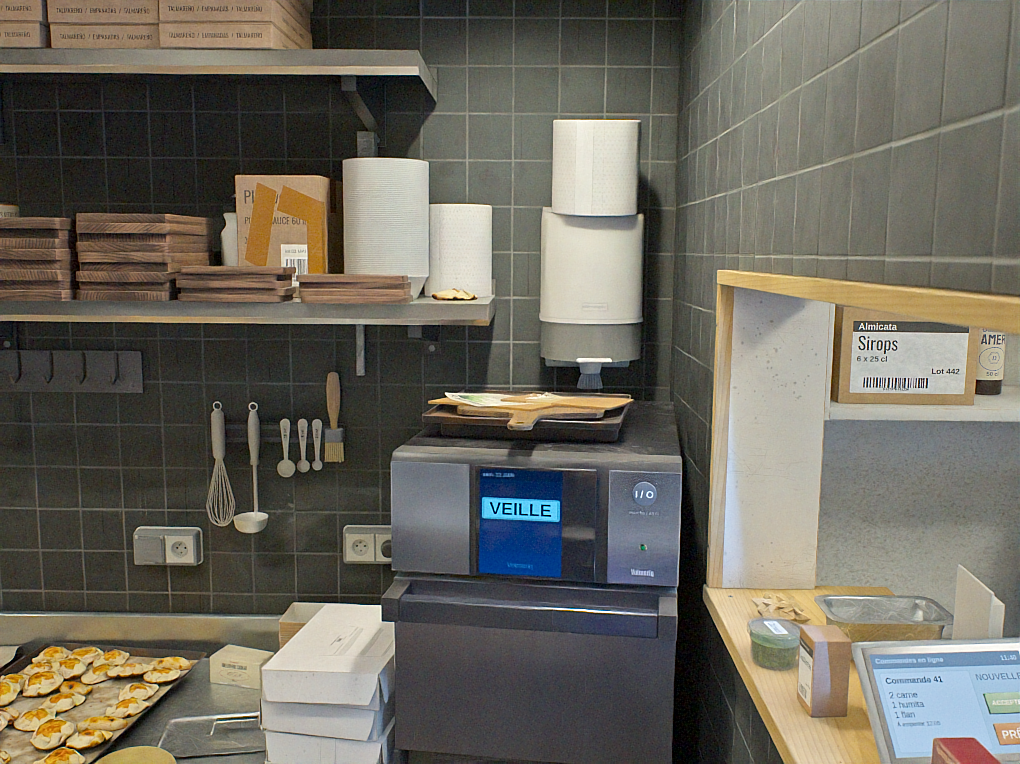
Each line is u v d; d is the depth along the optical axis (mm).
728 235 1537
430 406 2173
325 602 2242
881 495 1962
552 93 2073
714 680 1614
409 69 1727
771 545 1575
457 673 1516
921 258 781
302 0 1917
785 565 1579
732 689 1473
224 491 2195
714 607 1510
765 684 1235
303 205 1894
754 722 1329
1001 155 650
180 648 2233
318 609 2198
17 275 1742
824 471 1957
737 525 1571
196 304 1788
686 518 1914
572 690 1492
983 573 1982
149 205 2120
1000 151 651
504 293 2135
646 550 1432
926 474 1954
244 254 1917
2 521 2226
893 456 1950
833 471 1956
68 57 1729
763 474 1558
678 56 2059
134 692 1972
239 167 2105
